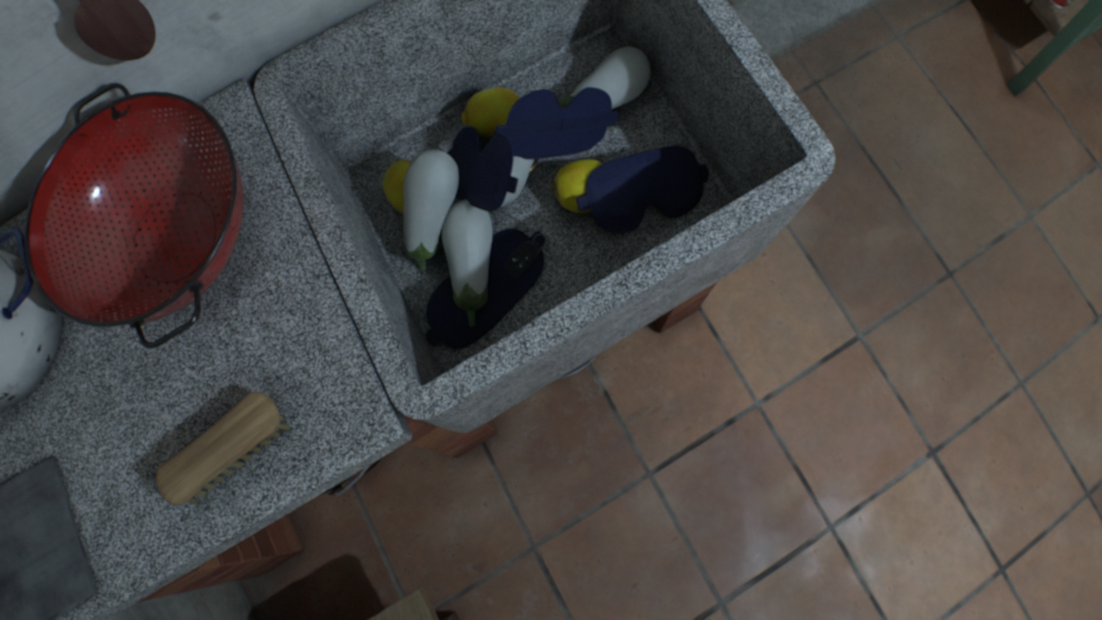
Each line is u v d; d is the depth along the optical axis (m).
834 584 1.384
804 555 1.403
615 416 1.491
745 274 1.572
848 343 1.523
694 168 1.005
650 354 1.527
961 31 1.746
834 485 1.439
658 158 0.982
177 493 0.645
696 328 1.540
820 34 1.746
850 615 1.366
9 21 0.584
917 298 1.548
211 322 0.736
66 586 0.652
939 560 1.389
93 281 0.703
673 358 1.523
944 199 1.613
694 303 1.413
